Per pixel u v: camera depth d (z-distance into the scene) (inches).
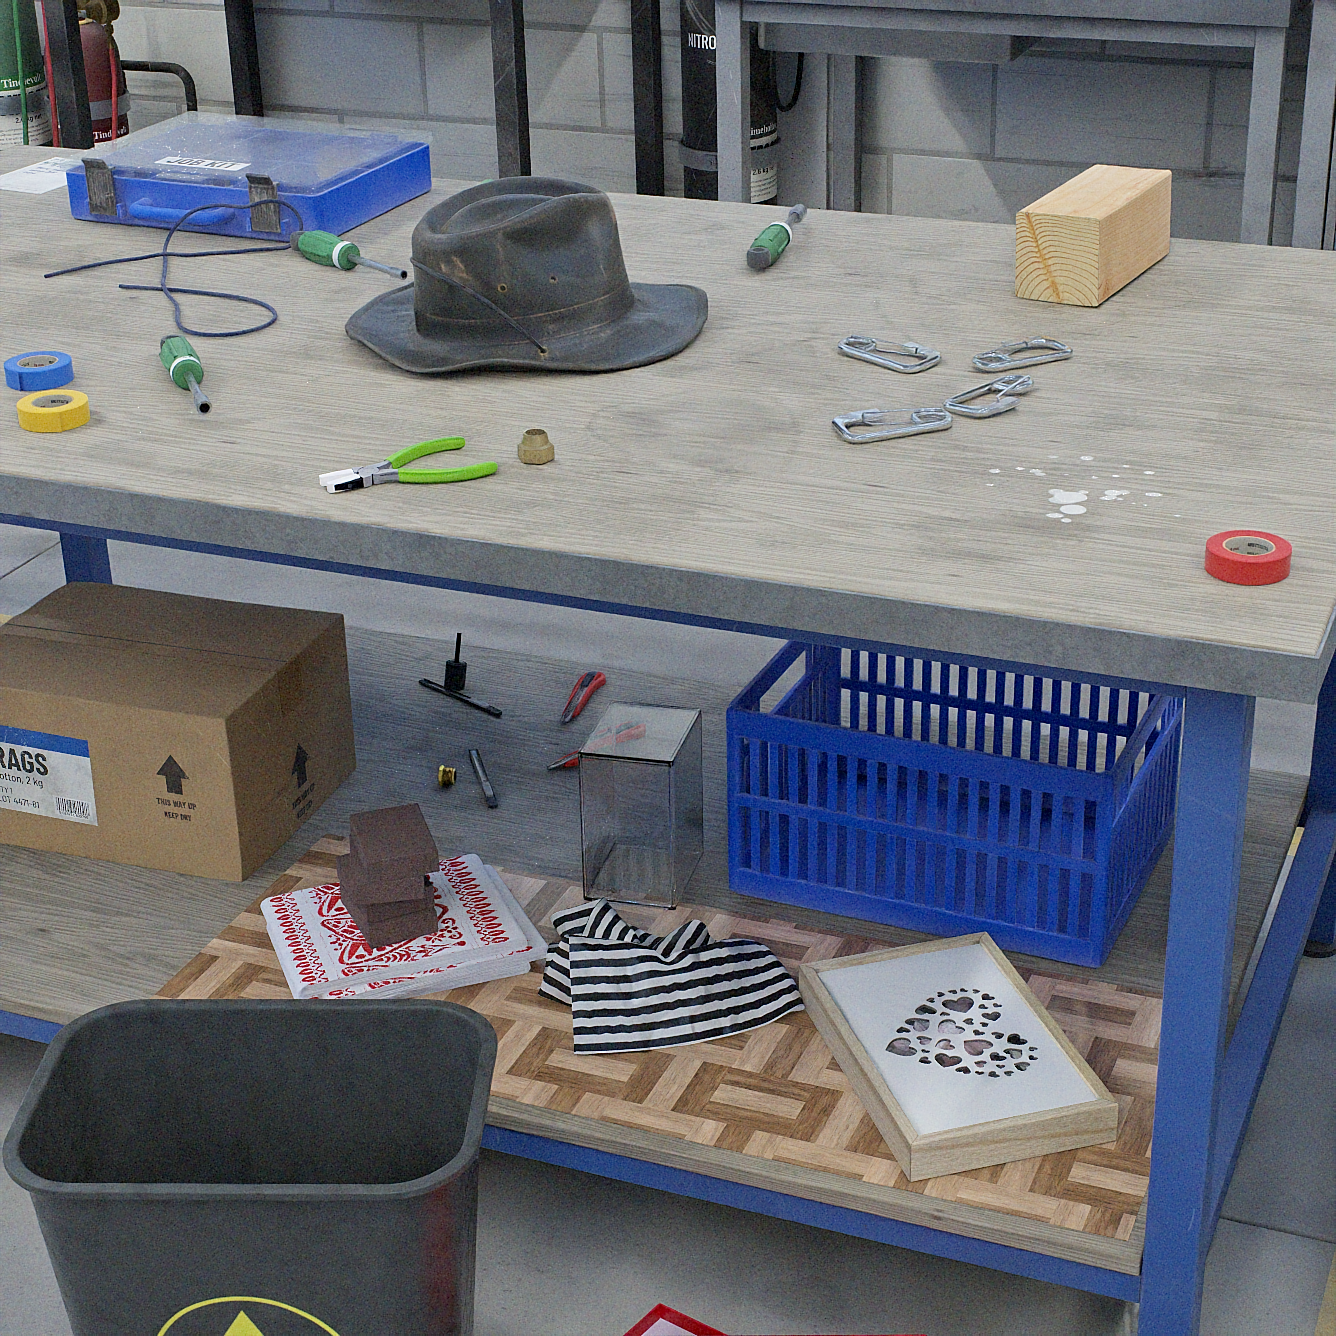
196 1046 81.53
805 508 75.52
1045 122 176.38
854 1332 87.54
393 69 195.02
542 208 88.65
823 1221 82.88
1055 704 102.72
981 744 105.03
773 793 96.55
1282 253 99.50
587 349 89.20
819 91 181.50
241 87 197.80
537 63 189.98
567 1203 94.63
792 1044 89.68
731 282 97.74
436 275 88.90
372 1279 73.98
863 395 84.95
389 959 92.54
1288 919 98.10
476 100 193.31
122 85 194.91
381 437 82.31
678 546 73.01
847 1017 88.80
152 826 101.53
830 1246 91.89
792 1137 84.57
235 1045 81.45
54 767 101.89
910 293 95.77
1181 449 79.36
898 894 98.73
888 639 69.90
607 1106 86.48
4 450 82.08
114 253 103.93
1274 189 146.58
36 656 103.66
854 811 95.28
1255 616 67.42
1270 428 80.93
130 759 100.38
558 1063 88.96
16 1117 75.55
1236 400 83.51
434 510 76.15
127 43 203.63
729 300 95.53
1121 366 87.08
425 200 110.66
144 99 205.35
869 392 85.22
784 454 79.86
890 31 154.72
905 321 92.51
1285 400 83.39
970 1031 87.79
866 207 184.43
